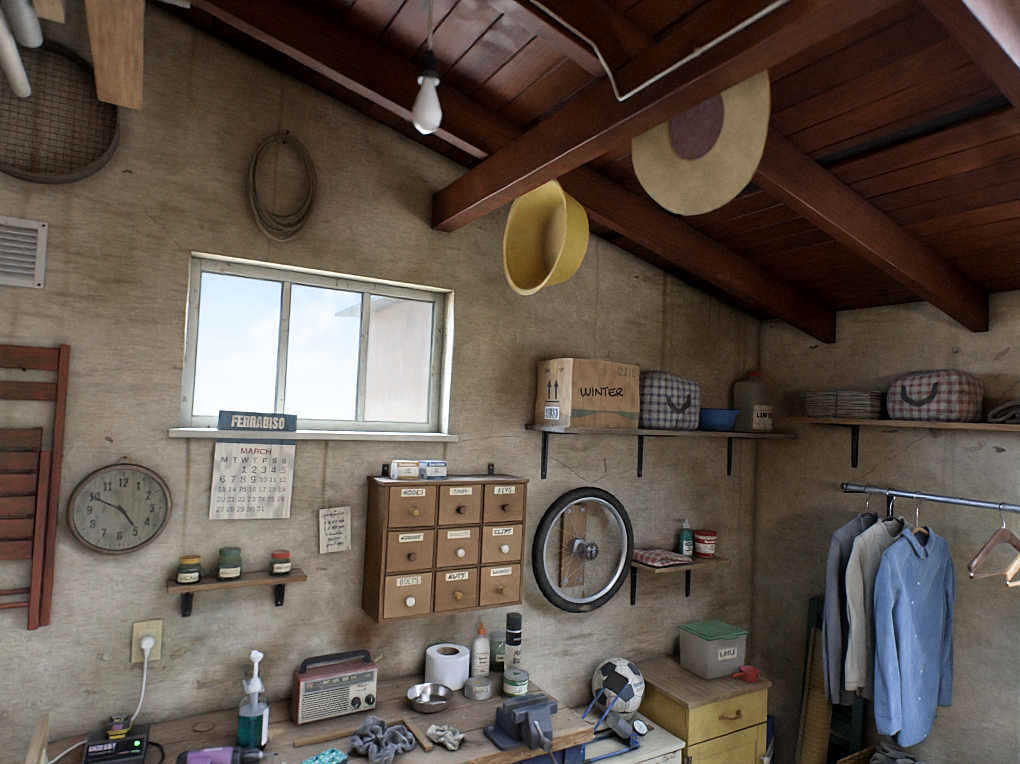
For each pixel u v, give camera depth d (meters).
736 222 2.354
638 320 2.880
